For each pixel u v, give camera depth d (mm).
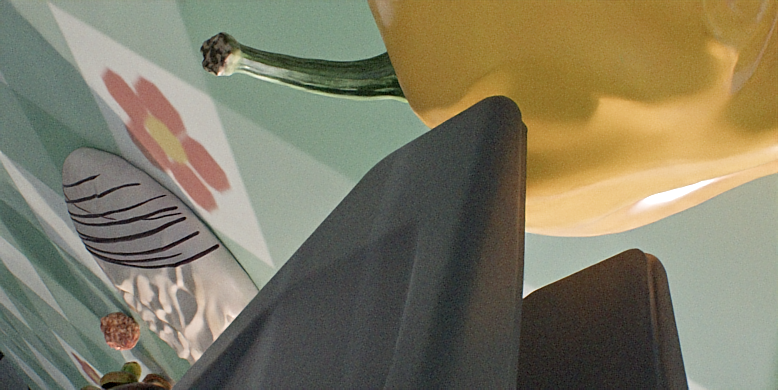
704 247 131
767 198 117
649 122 72
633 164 75
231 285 270
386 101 163
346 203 70
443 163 64
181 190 267
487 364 51
